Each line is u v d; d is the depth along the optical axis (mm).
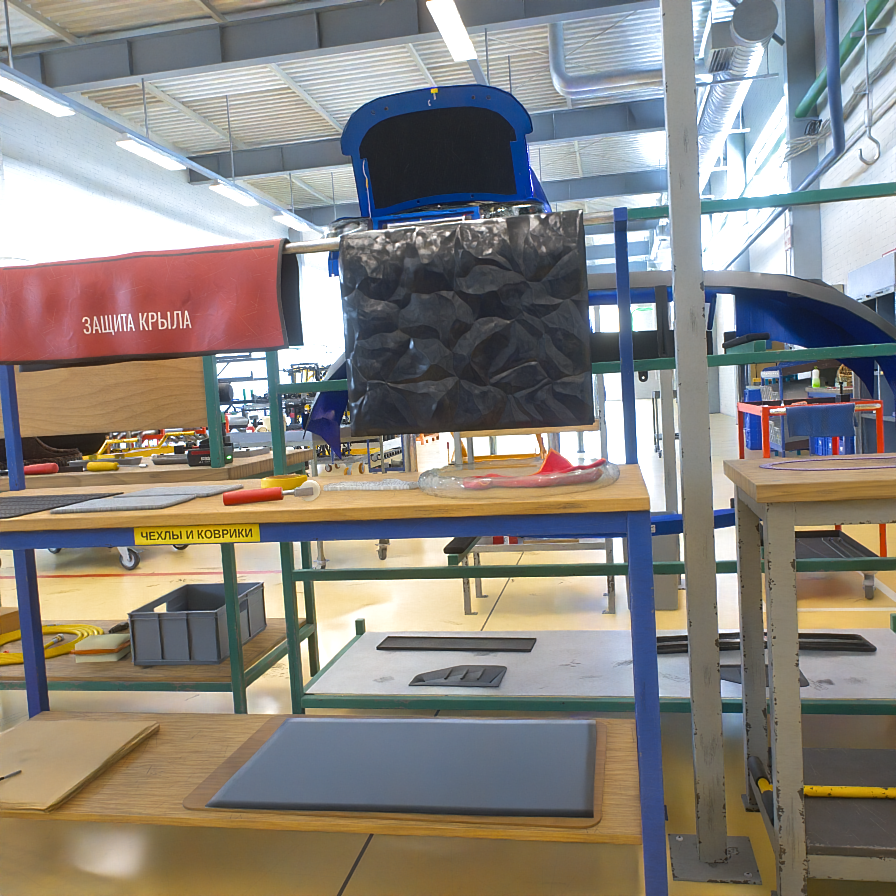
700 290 1749
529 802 1658
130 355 2077
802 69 11100
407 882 1850
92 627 3167
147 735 2128
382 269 1929
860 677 2351
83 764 1950
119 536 1661
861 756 2007
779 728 1637
